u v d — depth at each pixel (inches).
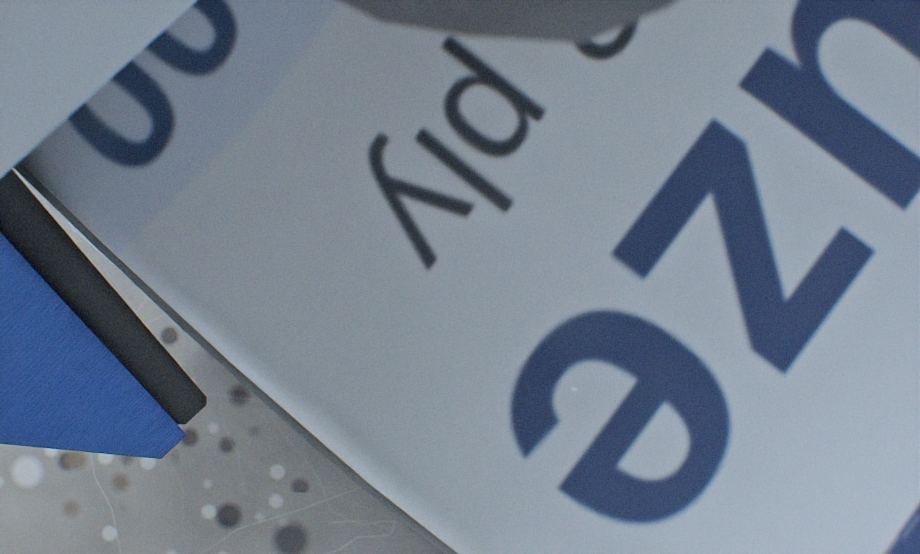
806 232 3.66
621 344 3.63
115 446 4.39
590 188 3.66
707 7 3.70
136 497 8.86
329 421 3.61
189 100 3.68
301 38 3.68
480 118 3.67
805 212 3.67
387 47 3.68
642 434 3.62
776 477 3.61
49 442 4.17
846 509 3.61
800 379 3.64
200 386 8.90
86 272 3.90
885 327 3.65
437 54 3.68
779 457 3.62
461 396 3.61
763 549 3.60
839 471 3.62
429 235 3.65
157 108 3.68
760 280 3.65
